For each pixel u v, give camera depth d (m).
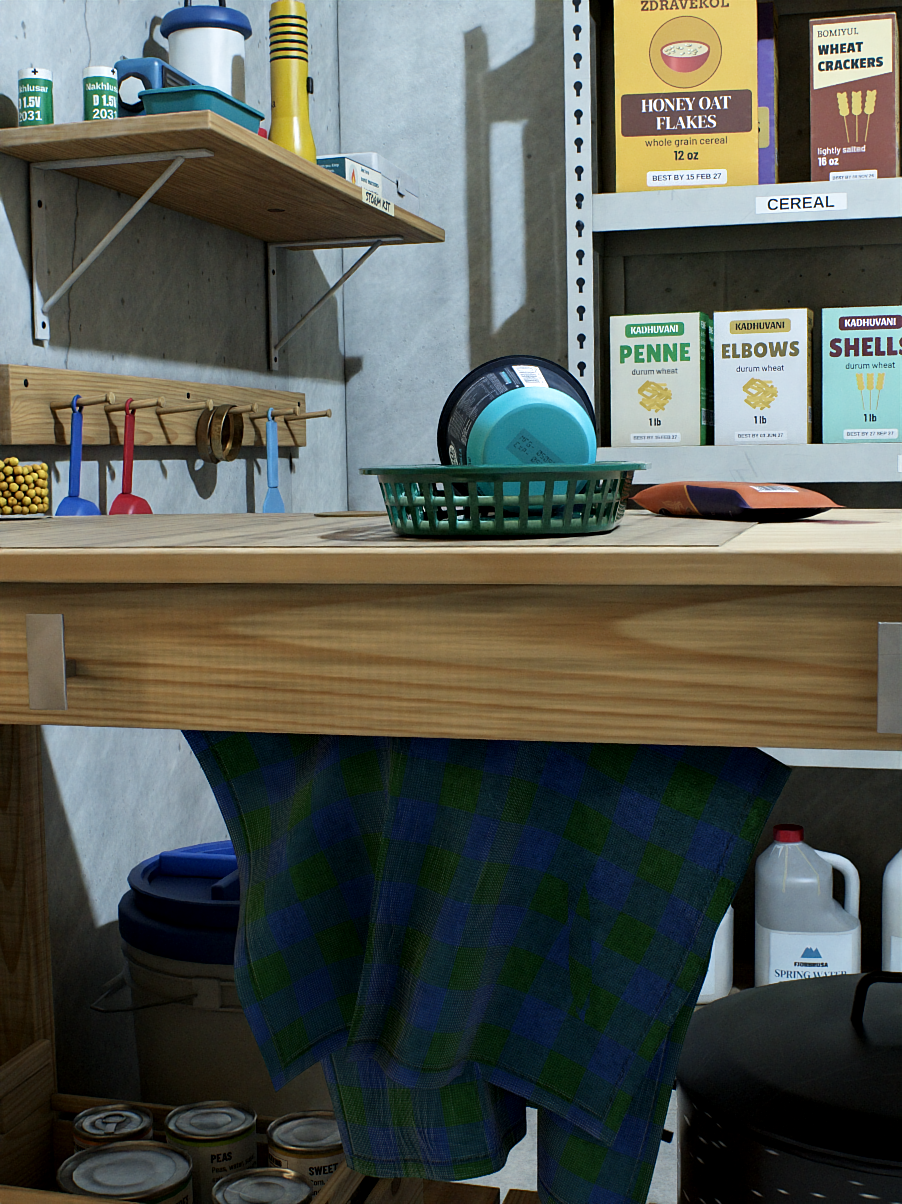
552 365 1.012
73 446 1.613
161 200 1.860
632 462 0.933
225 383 2.114
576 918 0.934
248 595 0.901
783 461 2.128
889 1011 1.093
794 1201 0.952
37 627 0.905
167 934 1.560
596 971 0.933
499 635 0.864
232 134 1.519
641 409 2.201
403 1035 0.899
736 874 0.893
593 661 0.851
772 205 2.101
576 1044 0.938
